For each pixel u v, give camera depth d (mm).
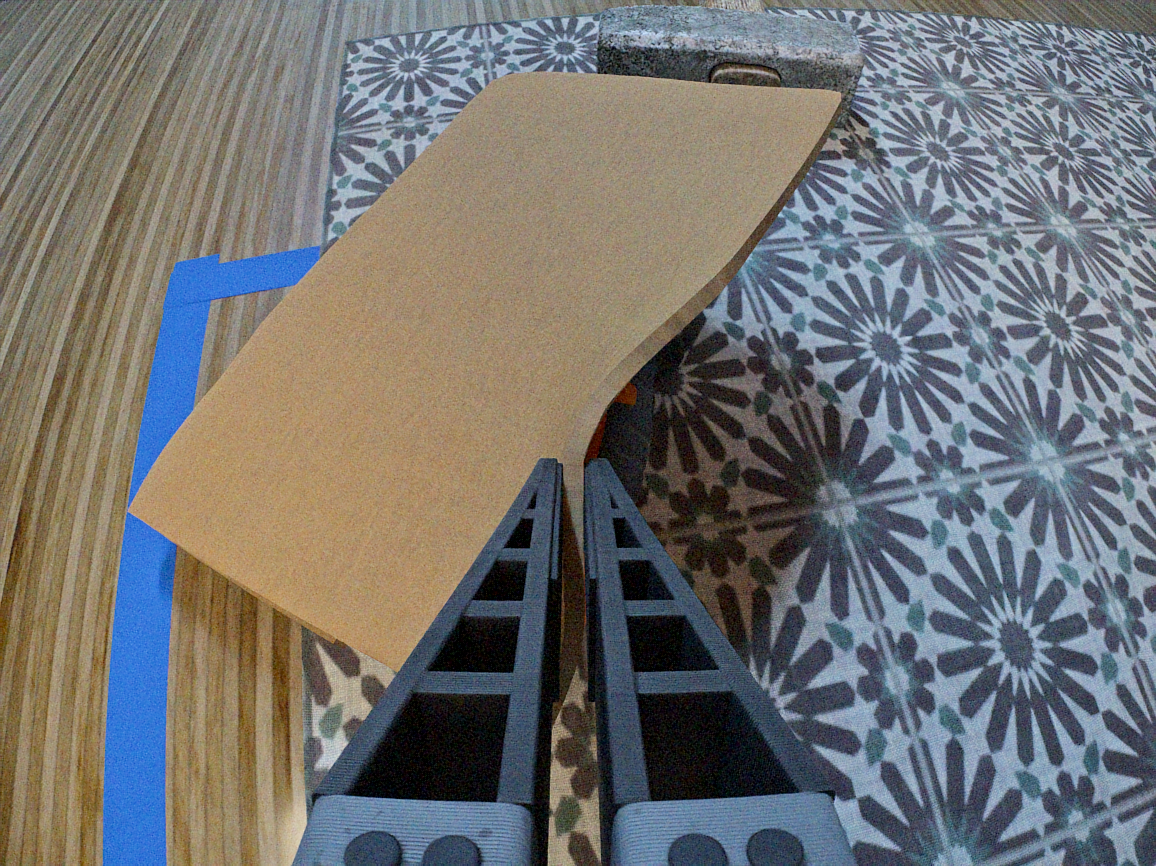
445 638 76
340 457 183
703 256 167
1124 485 224
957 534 215
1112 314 269
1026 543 213
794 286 273
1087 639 194
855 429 237
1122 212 308
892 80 362
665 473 228
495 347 190
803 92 211
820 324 262
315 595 166
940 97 355
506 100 250
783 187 176
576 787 176
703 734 69
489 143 234
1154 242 297
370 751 57
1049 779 172
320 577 168
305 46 383
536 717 63
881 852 165
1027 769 174
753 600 204
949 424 238
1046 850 161
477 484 173
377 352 197
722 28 304
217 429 191
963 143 331
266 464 184
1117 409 242
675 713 68
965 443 234
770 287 272
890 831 168
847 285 273
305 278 222
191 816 169
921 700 187
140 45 401
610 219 197
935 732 182
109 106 360
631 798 53
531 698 66
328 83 358
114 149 334
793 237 288
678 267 169
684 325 150
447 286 204
